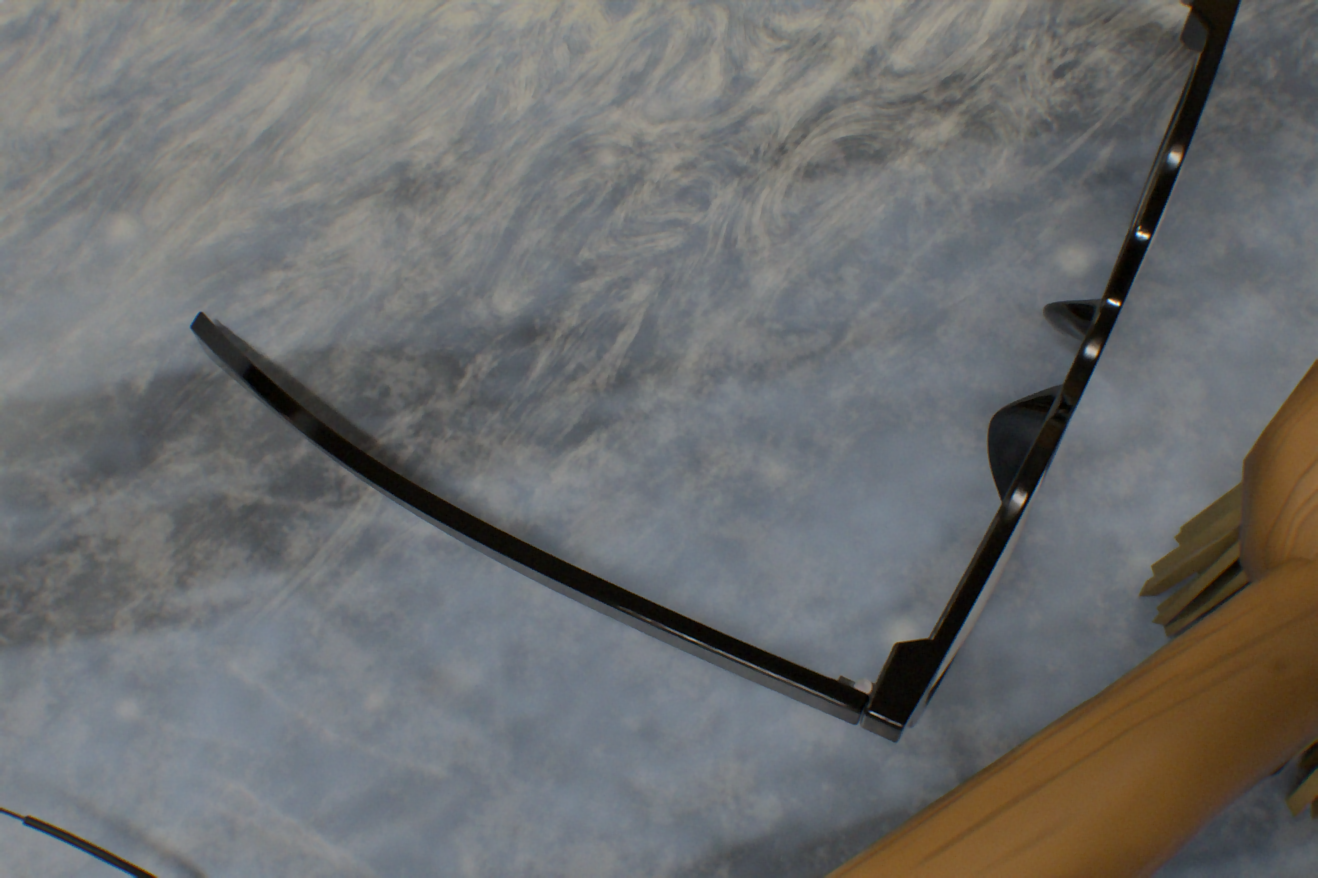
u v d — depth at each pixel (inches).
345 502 15.44
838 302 15.97
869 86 16.59
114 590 15.22
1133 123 16.47
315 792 14.72
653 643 15.08
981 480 15.48
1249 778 12.17
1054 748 11.98
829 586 15.21
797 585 15.22
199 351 15.85
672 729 14.87
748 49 16.70
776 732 14.86
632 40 16.73
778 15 16.81
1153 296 15.97
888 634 15.09
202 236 16.17
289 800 14.71
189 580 15.25
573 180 16.32
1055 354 15.82
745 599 15.18
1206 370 15.77
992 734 14.85
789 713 14.90
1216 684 12.13
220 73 16.65
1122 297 14.18
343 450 14.18
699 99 16.55
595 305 15.96
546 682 14.98
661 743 14.83
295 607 15.17
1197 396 15.70
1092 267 16.06
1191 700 12.06
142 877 13.71
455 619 15.14
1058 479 15.48
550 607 15.17
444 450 15.57
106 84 16.62
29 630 15.12
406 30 16.77
